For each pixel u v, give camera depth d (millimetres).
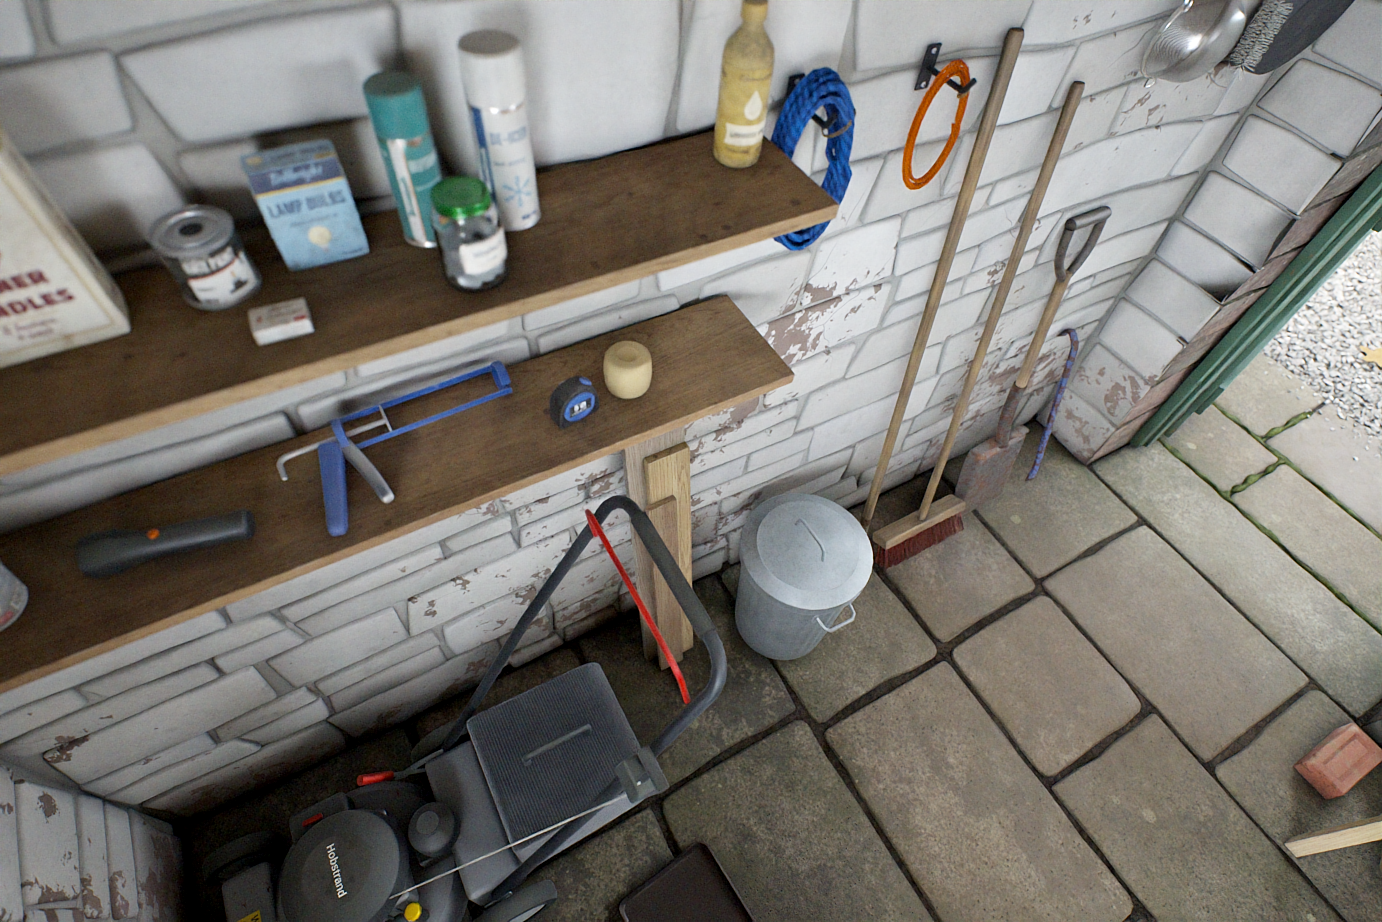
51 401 675
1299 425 2810
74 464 924
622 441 1093
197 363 713
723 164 981
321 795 1828
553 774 1541
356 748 1902
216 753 1608
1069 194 1667
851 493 2383
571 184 932
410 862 1613
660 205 916
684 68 950
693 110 995
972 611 2245
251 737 1629
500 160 796
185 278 726
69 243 652
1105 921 1767
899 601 2253
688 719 1142
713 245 881
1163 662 2183
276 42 703
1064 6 1209
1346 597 2361
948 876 1805
